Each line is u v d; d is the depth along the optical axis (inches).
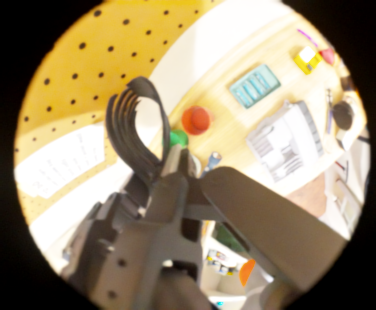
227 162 13.37
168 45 2.67
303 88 5.36
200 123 12.57
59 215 4.04
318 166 7.20
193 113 12.37
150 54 2.64
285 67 5.40
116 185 15.01
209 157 12.84
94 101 2.55
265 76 7.06
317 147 5.87
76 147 3.10
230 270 21.14
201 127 12.74
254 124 10.05
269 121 8.78
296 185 9.80
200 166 14.36
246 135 10.96
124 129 2.83
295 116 6.36
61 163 2.48
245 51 6.15
